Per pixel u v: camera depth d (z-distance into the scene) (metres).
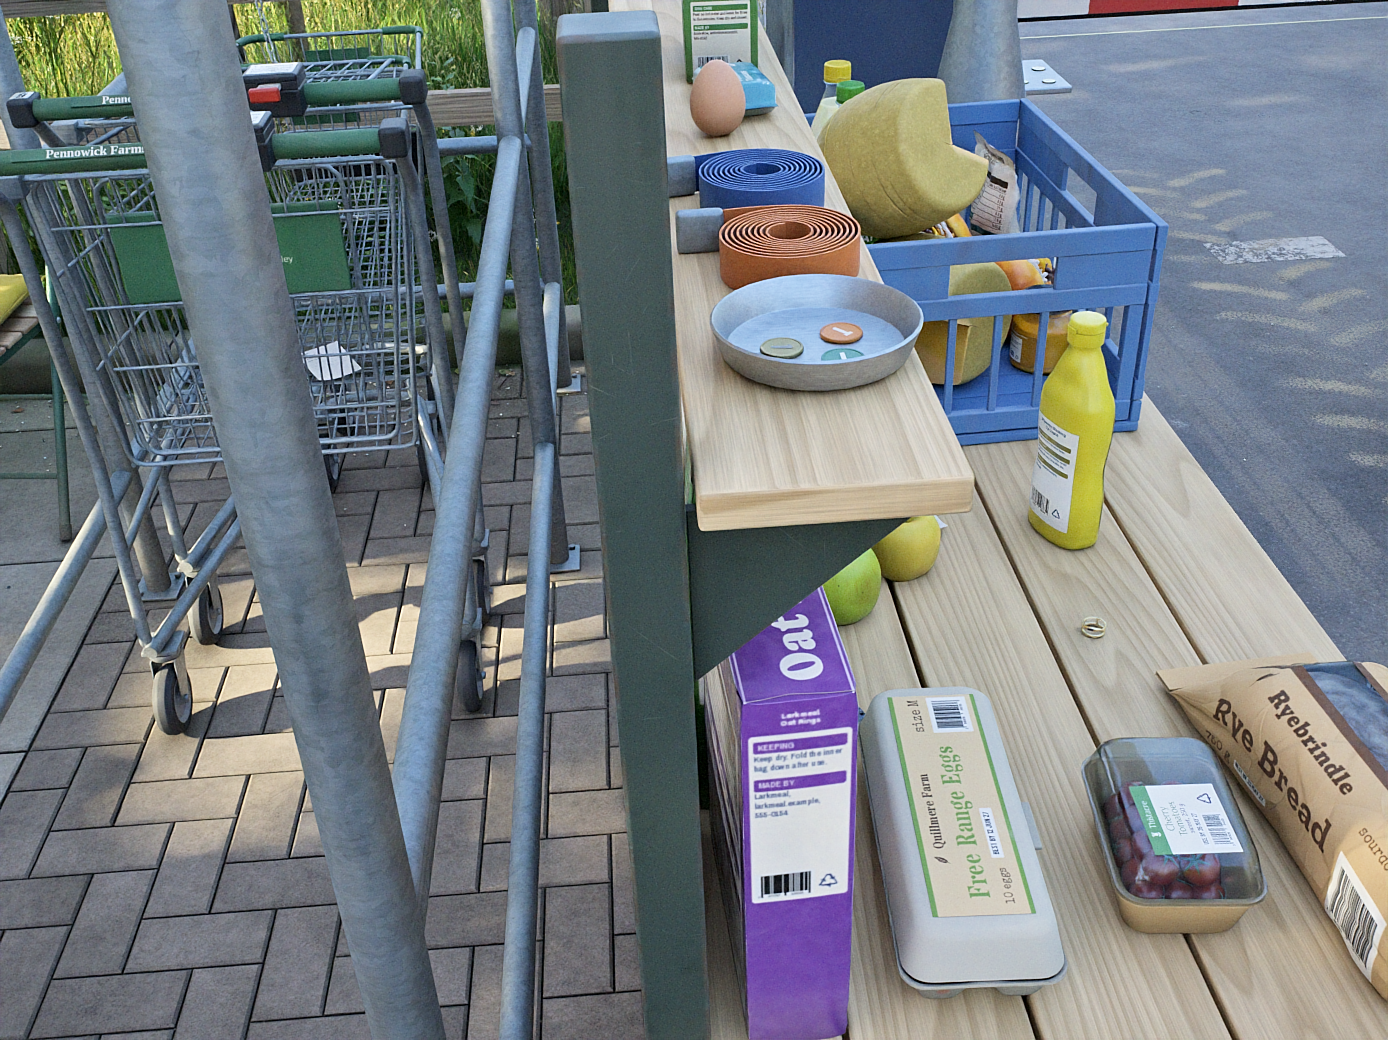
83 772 2.308
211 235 0.594
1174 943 0.912
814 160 0.922
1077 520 1.281
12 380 3.507
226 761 2.318
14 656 2.110
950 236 1.616
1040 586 1.258
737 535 0.660
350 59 2.934
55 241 1.972
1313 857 0.920
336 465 3.083
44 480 3.149
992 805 0.928
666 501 0.627
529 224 2.391
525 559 2.797
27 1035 1.872
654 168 0.544
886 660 1.176
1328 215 4.214
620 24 0.528
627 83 0.525
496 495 3.015
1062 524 1.290
